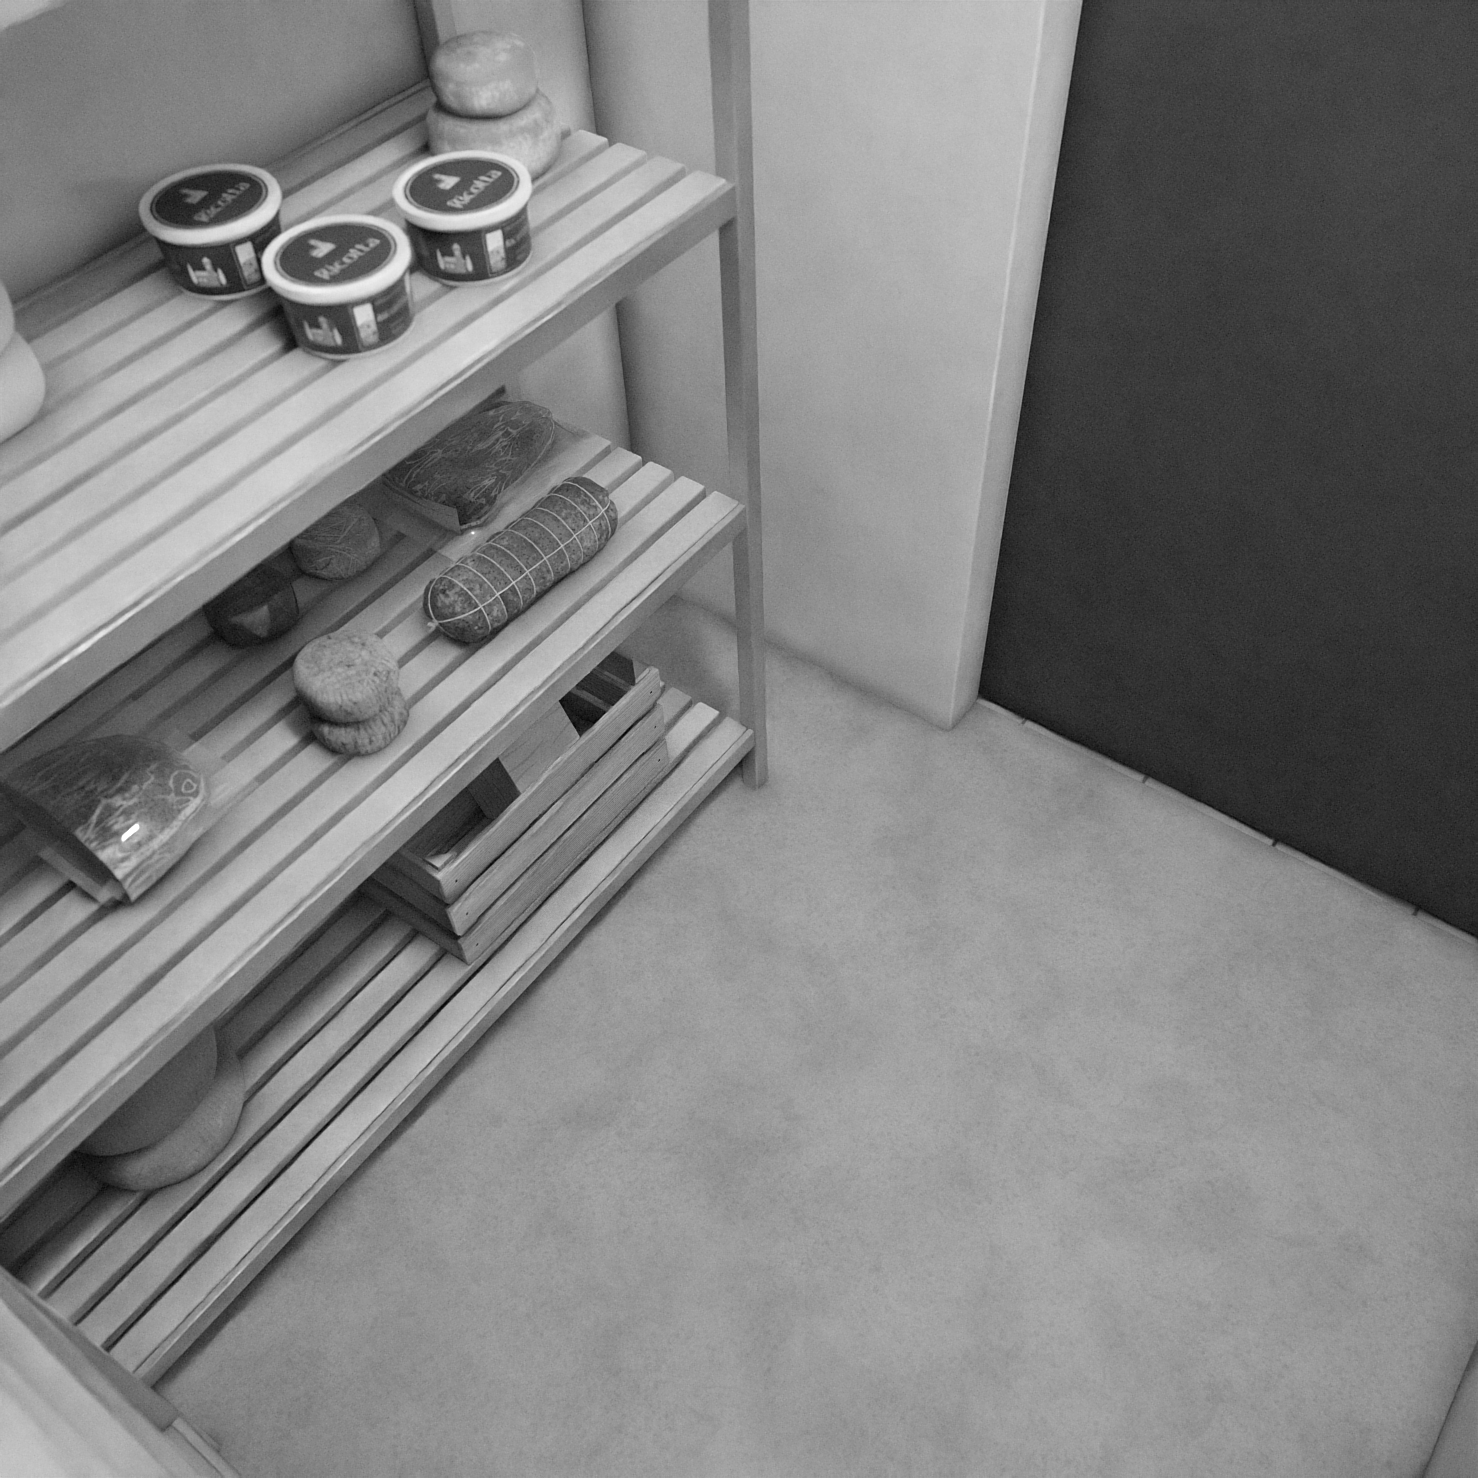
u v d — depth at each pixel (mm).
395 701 1404
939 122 1469
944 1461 1484
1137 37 1376
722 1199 1674
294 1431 1521
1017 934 1901
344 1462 1499
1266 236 1427
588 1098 1763
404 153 1397
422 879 1614
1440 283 1352
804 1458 1489
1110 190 1498
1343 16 1254
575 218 1307
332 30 1393
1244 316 1498
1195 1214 1647
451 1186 1694
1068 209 1542
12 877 1335
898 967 1873
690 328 1904
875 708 2172
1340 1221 1637
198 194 1218
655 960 1891
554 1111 1753
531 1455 1499
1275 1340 1553
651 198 1345
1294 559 1659
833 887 1959
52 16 1168
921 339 1672
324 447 1095
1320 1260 1609
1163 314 1555
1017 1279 1604
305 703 1366
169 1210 1539
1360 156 1322
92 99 1227
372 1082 1632
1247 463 1613
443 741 1425
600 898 1804
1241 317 1501
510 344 1183
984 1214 1654
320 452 1091
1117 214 1511
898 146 1518
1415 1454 1476
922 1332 1569
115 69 1231
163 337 1205
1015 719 2155
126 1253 1510
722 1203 1671
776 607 2197
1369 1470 1467
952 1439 1497
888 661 2113
